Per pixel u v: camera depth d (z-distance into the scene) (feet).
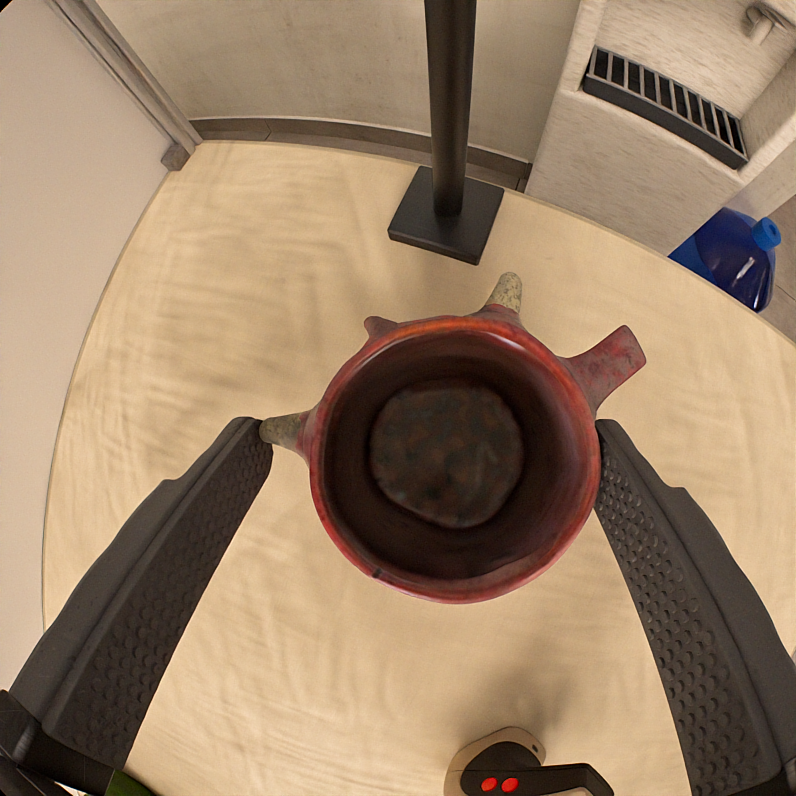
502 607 0.628
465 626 0.630
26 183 0.416
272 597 0.665
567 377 0.345
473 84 2.245
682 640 0.164
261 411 0.709
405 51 2.071
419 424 0.657
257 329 0.730
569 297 0.684
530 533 0.392
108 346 0.769
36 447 0.686
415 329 0.363
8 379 0.553
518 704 0.595
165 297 0.765
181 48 2.138
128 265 0.793
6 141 0.307
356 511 0.417
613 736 0.554
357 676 0.632
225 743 0.625
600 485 0.338
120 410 0.744
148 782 0.609
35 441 0.680
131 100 0.556
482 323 0.358
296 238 0.747
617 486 0.304
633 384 0.654
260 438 0.406
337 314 0.718
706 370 0.640
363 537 0.366
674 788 0.482
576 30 0.790
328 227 0.743
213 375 0.728
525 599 0.626
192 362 0.736
